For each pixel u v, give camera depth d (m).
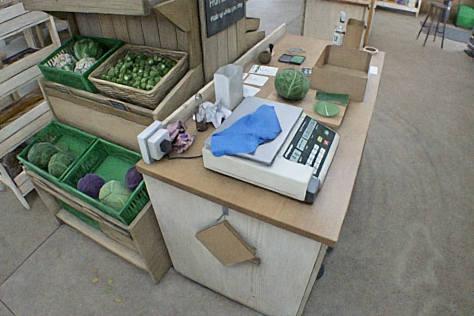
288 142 1.025
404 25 5.220
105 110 1.381
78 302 1.507
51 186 1.467
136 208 1.299
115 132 1.447
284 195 0.975
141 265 1.581
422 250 1.710
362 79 1.343
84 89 1.417
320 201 0.952
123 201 1.287
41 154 1.484
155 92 1.202
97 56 1.496
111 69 1.362
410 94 3.177
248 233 1.058
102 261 1.711
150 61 1.316
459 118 2.815
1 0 5.832
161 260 1.570
